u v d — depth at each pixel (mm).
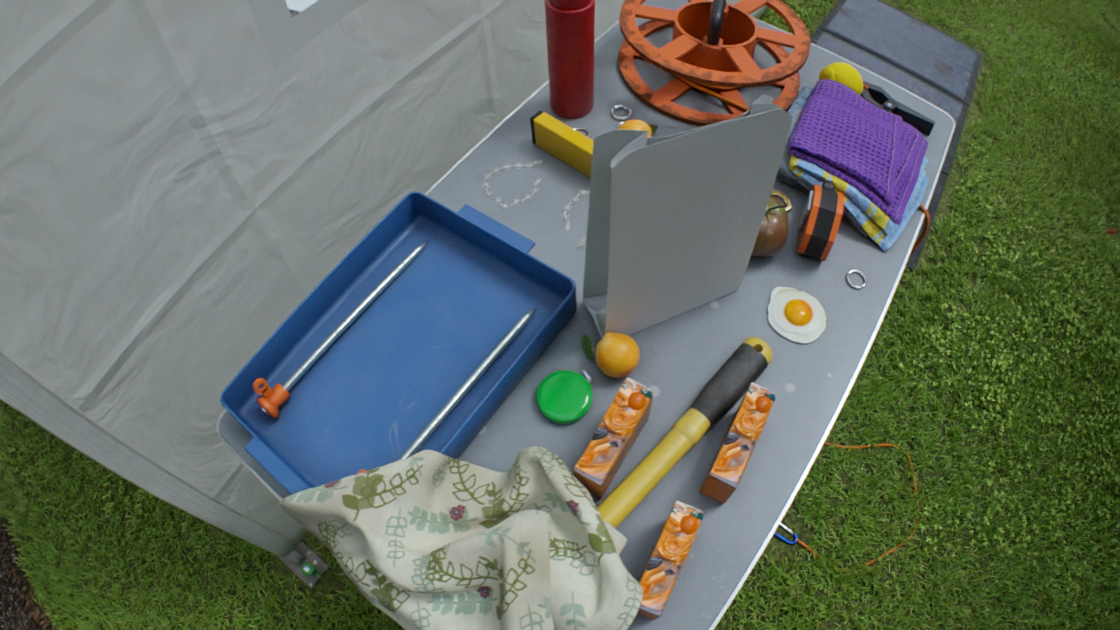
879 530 1188
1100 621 1014
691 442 556
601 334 634
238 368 775
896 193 674
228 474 850
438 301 657
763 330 636
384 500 506
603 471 515
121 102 453
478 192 733
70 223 460
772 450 574
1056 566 1083
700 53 765
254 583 1167
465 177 745
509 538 479
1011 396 1334
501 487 553
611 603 449
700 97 807
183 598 1138
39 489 1237
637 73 822
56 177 425
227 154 601
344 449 580
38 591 1108
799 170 694
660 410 598
